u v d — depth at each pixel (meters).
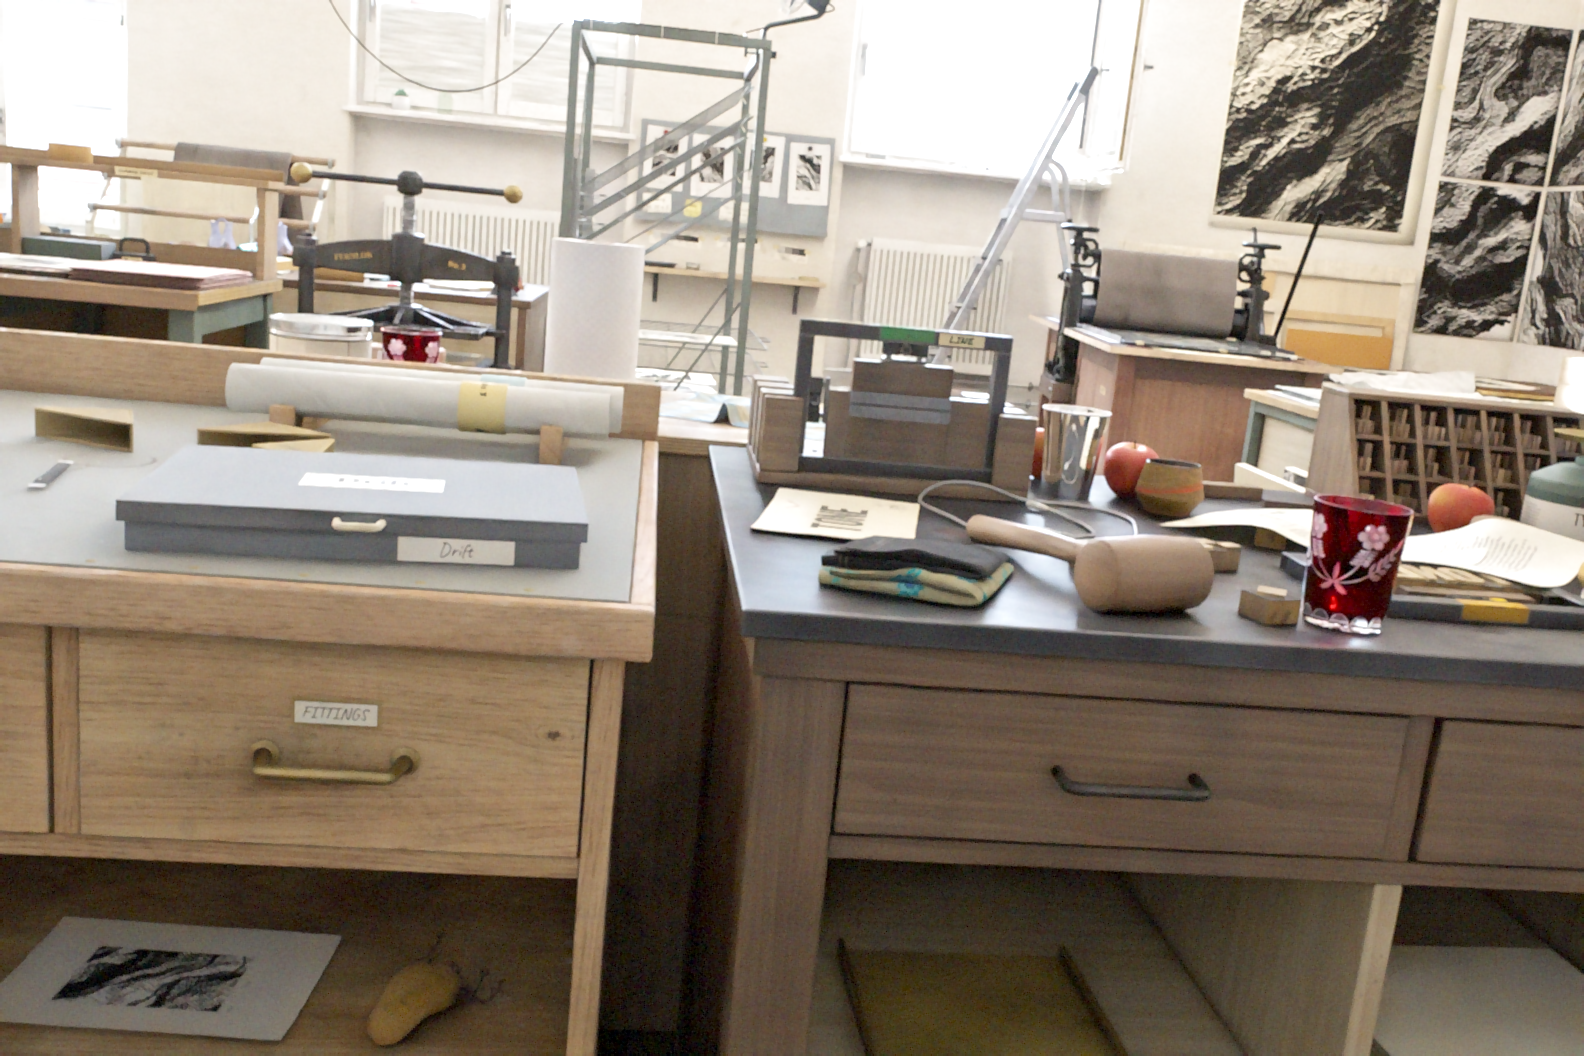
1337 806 1.121
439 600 0.975
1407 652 1.075
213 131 6.438
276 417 1.473
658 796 1.915
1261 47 6.796
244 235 6.203
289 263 4.352
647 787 1.911
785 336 6.883
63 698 1.007
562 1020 1.338
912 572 1.081
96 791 1.018
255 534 1.028
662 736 1.897
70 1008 1.280
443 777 1.040
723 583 1.708
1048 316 6.304
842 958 1.442
